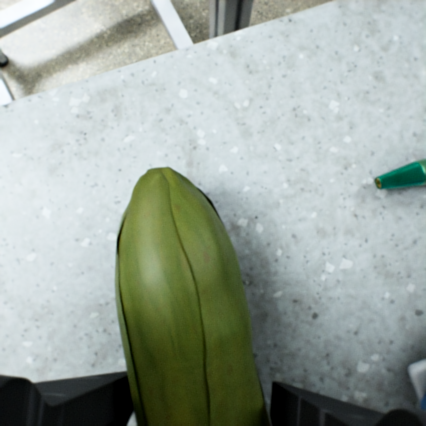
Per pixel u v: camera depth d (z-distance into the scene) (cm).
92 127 12.8
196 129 12.8
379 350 12.4
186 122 12.9
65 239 12.6
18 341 12.4
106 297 12.5
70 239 12.6
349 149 12.8
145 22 105.8
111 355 12.4
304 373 12.4
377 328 12.5
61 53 105.1
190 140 12.8
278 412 10.8
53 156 12.8
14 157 12.7
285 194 12.7
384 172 12.8
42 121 12.8
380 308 12.5
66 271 12.5
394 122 12.9
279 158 12.8
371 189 12.8
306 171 12.8
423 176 11.9
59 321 12.4
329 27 13.1
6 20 91.2
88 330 12.4
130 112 12.9
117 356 12.4
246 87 12.9
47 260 12.6
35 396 5.9
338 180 12.8
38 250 12.6
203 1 106.2
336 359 12.4
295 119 12.9
